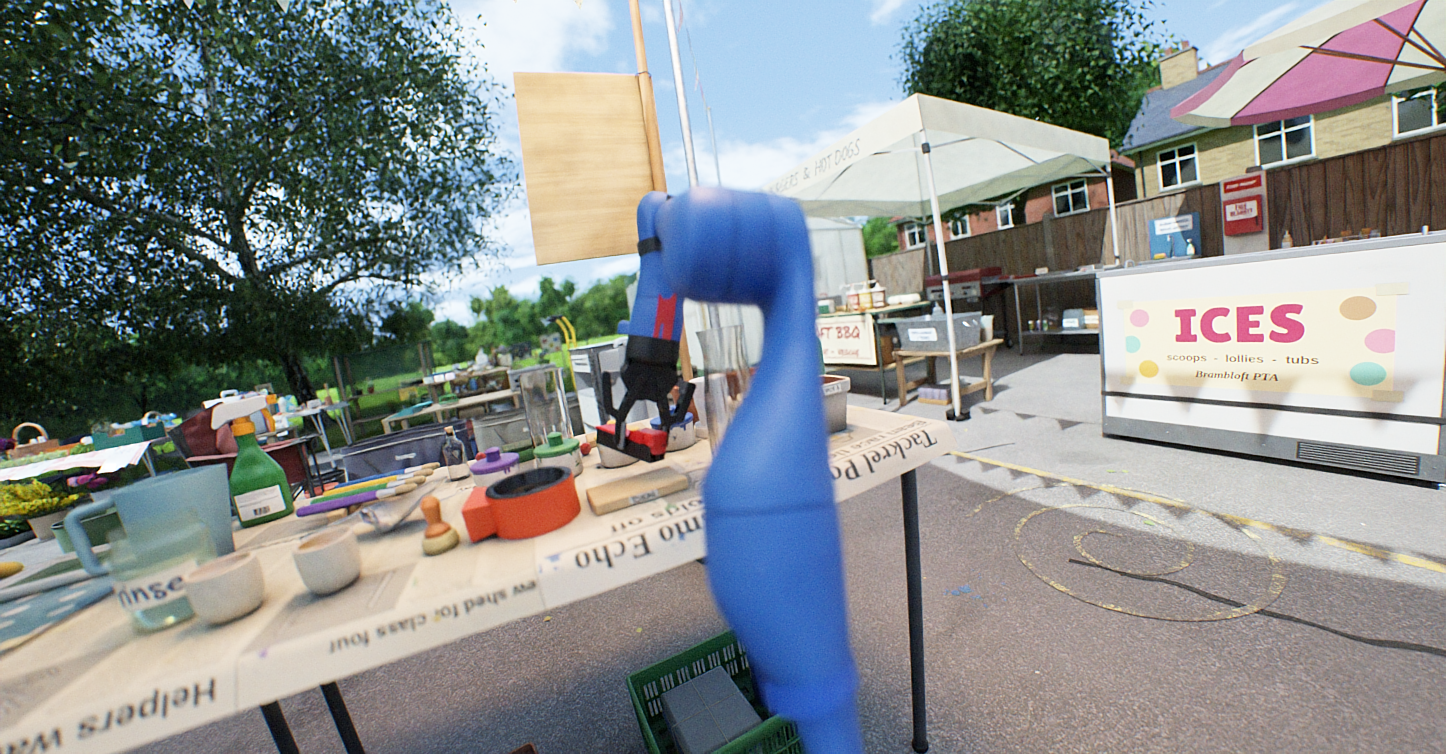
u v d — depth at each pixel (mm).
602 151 1524
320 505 601
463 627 382
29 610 417
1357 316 1228
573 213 1492
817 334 307
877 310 3520
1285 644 800
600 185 1529
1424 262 1082
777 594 237
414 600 379
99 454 3259
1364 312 1212
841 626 247
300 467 2158
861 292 3916
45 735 248
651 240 584
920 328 3217
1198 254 3474
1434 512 1044
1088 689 830
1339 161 2654
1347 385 1274
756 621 237
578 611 1449
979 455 2244
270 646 322
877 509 1893
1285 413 1435
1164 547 1206
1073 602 1089
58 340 3388
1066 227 4611
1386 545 978
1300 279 1341
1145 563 1161
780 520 249
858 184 5391
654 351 588
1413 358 1131
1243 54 2178
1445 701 614
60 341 3707
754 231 304
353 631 347
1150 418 1880
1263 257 1423
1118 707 774
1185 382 1728
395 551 491
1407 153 2371
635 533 481
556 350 14564
